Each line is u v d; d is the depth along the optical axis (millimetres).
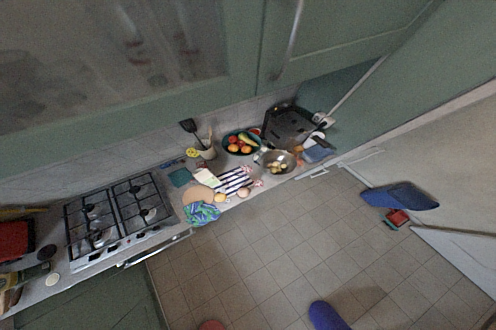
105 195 746
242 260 1320
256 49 218
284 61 227
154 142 651
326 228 1447
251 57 226
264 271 1277
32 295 554
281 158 812
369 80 506
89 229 634
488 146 795
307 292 1203
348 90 582
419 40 370
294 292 1204
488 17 287
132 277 1070
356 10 240
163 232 660
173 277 1263
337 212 1523
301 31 230
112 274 969
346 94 588
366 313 1136
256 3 166
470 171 913
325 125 741
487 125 756
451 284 1218
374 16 270
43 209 701
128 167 736
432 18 337
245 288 1220
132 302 961
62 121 190
